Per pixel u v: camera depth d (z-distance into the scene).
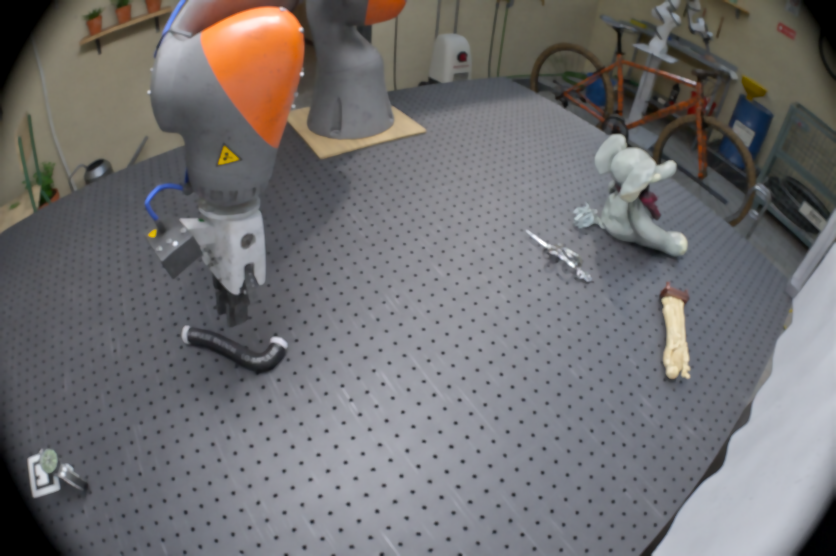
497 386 0.570
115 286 0.615
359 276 0.693
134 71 1.729
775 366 0.602
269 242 0.730
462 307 0.666
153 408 0.476
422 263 0.727
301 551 0.384
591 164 1.055
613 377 0.591
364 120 0.984
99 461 0.396
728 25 2.525
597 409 0.551
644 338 0.649
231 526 0.388
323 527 0.410
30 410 0.406
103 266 0.644
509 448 0.504
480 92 1.334
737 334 0.670
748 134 2.535
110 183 0.837
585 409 0.550
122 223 0.735
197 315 0.599
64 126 1.589
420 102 1.219
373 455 0.484
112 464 0.400
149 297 0.610
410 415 0.529
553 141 1.122
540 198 0.905
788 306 0.745
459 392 0.559
